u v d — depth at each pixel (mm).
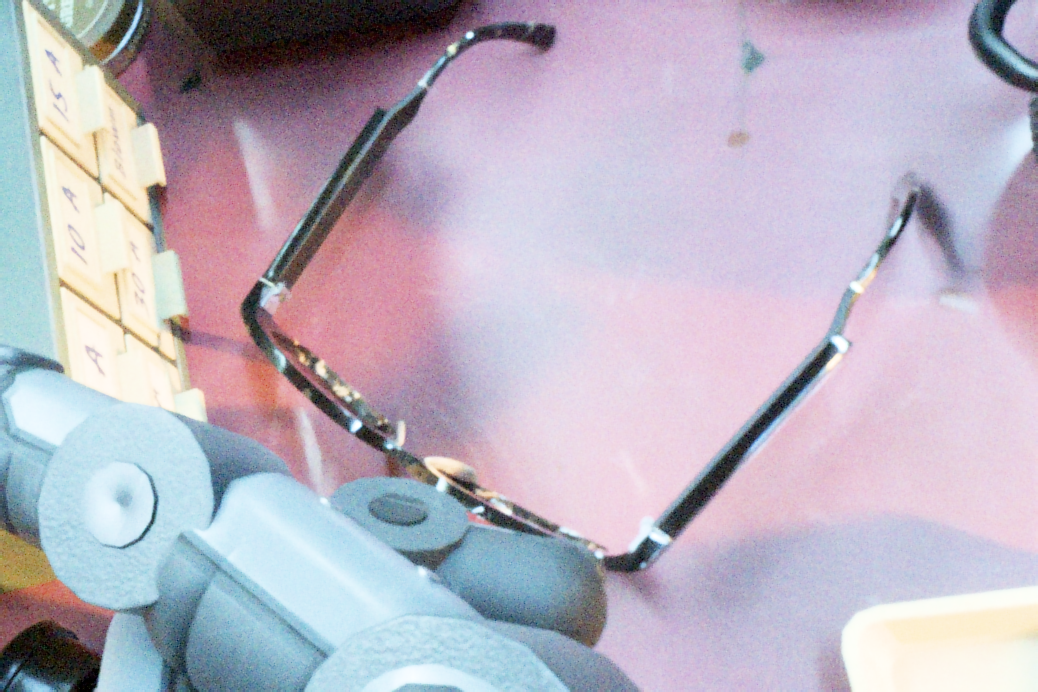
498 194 429
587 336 400
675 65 410
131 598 108
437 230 436
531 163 426
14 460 120
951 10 372
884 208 367
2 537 417
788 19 396
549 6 439
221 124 496
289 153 476
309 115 476
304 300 455
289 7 447
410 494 148
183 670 110
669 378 384
